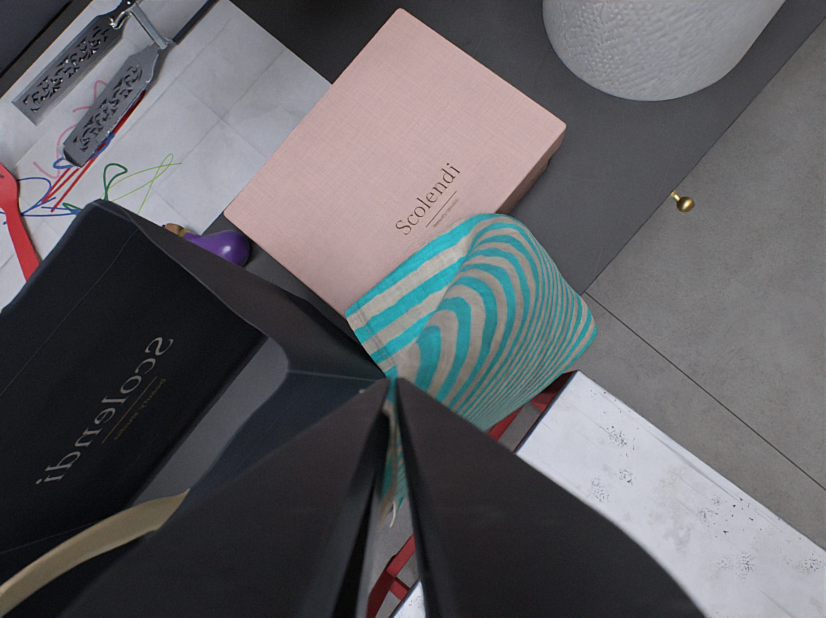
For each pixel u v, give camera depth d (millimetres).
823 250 1248
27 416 253
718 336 1247
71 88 407
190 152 453
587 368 1268
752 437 1210
